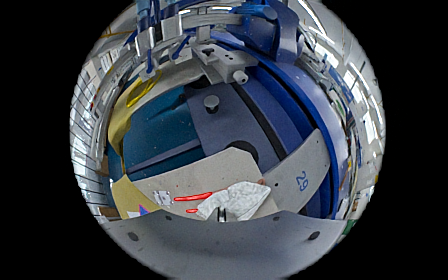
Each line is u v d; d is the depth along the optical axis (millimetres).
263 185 202
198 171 232
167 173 221
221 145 352
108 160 707
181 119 1288
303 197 205
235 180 226
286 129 506
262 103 576
